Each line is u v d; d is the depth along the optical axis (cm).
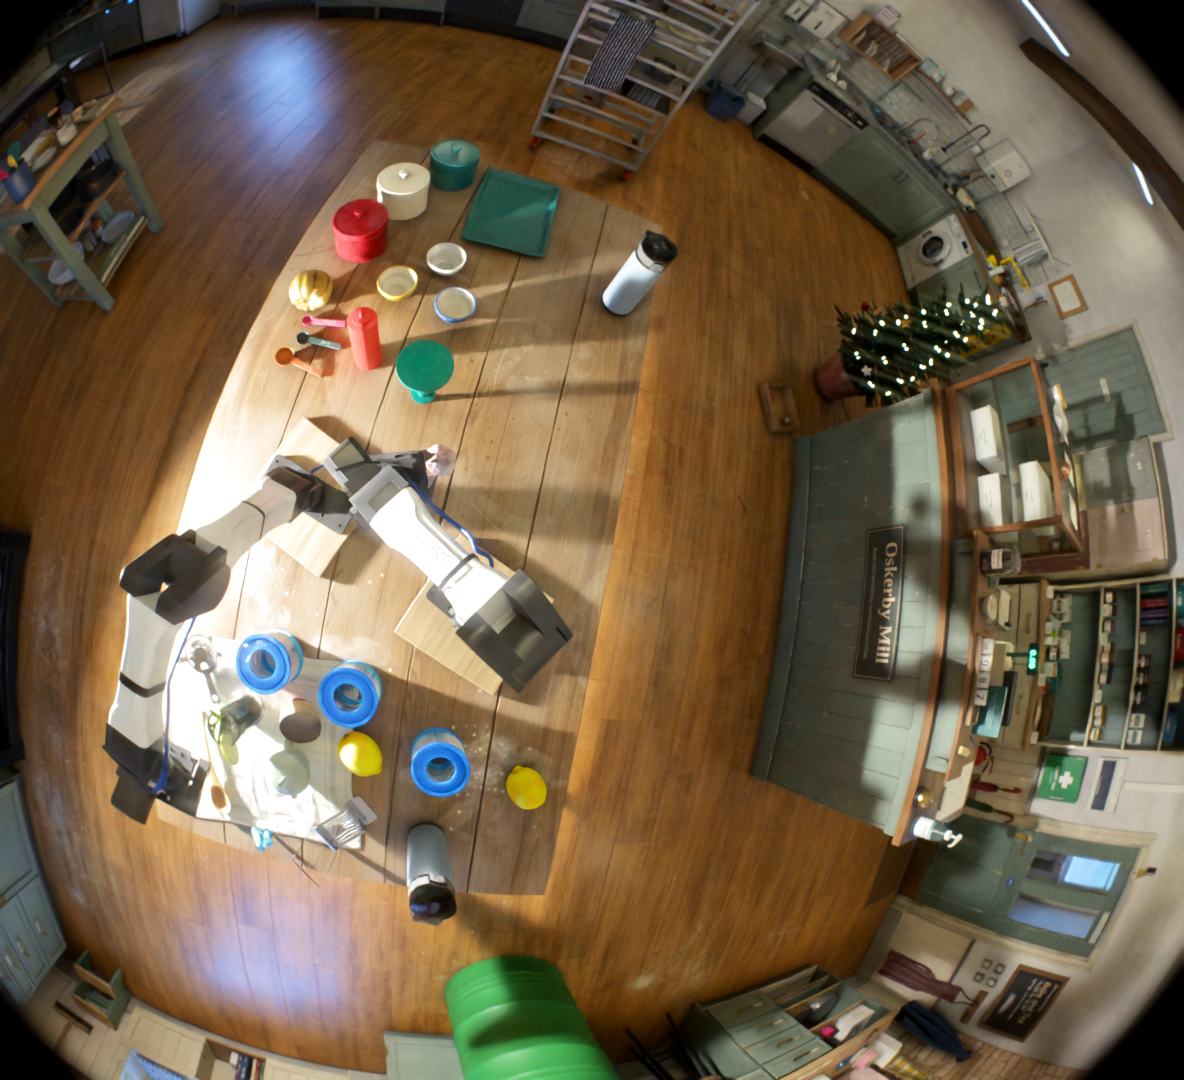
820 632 184.5
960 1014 112.5
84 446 111.2
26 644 89.4
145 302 123.4
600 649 178.6
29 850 55.8
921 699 126.2
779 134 258.3
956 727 104.3
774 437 222.7
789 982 185.5
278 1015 100.2
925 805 109.0
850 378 218.9
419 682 81.4
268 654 71.9
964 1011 111.7
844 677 164.7
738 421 215.3
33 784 76.2
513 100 198.0
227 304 139.2
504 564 89.6
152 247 123.1
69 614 103.2
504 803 83.6
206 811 61.4
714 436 208.9
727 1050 129.7
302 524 76.0
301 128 152.1
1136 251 100.3
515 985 127.7
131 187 88.4
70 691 98.4
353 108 163.0
